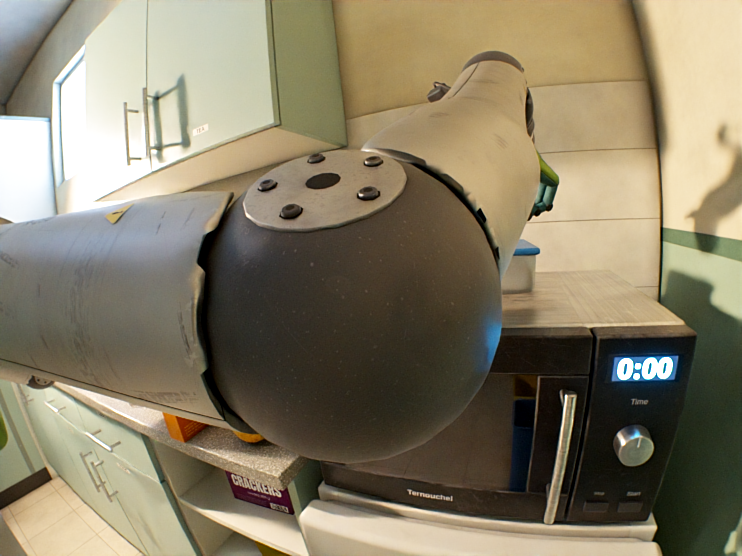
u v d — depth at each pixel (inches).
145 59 26.51
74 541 42.81
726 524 11.05
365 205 2.75
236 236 2.89
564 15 22.08
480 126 4.74
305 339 2.52
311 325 2.50
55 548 40.17
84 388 4.18
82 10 48.85
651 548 10.70
